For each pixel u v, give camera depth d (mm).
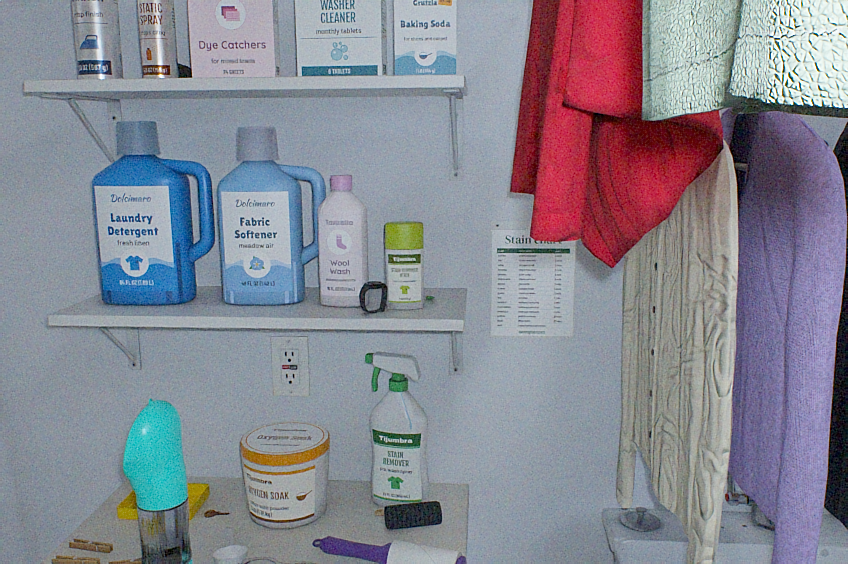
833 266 748
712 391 790
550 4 764
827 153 774
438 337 1369
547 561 1436
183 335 1404
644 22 293
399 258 1167
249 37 1129
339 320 1132
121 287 1215
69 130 1347
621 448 1288
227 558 1114
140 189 1182
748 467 936
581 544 1424
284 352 1389
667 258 970
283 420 1421
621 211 602
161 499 1029
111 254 1208
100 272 1229
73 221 1378
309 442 1263
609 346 1349
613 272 1324
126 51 1314
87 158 1354
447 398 1389
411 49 1108
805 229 774
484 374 1376
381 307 1176
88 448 1461
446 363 1377
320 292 1216
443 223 1330
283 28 1287
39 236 1388
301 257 1227
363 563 1149
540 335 1351
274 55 1134
